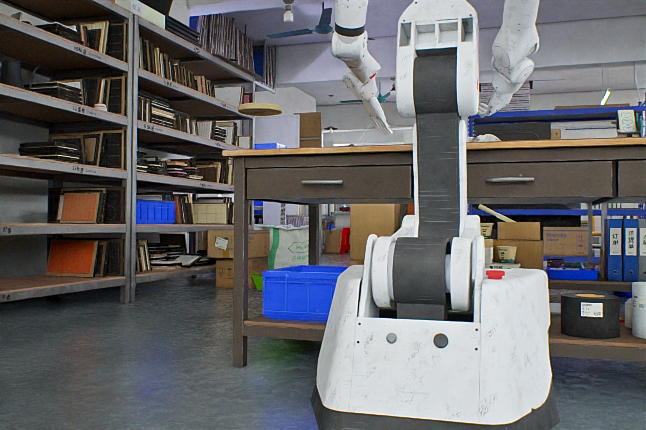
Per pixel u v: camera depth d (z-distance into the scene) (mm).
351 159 2135
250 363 2310
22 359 2344
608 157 1891
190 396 1861
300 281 2264
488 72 8837
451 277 1326
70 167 3511
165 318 3392
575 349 1909
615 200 2292
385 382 1309
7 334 2865
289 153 2172
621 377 2129
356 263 4143
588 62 8313
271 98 11387
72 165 3527
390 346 1330
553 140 1912
